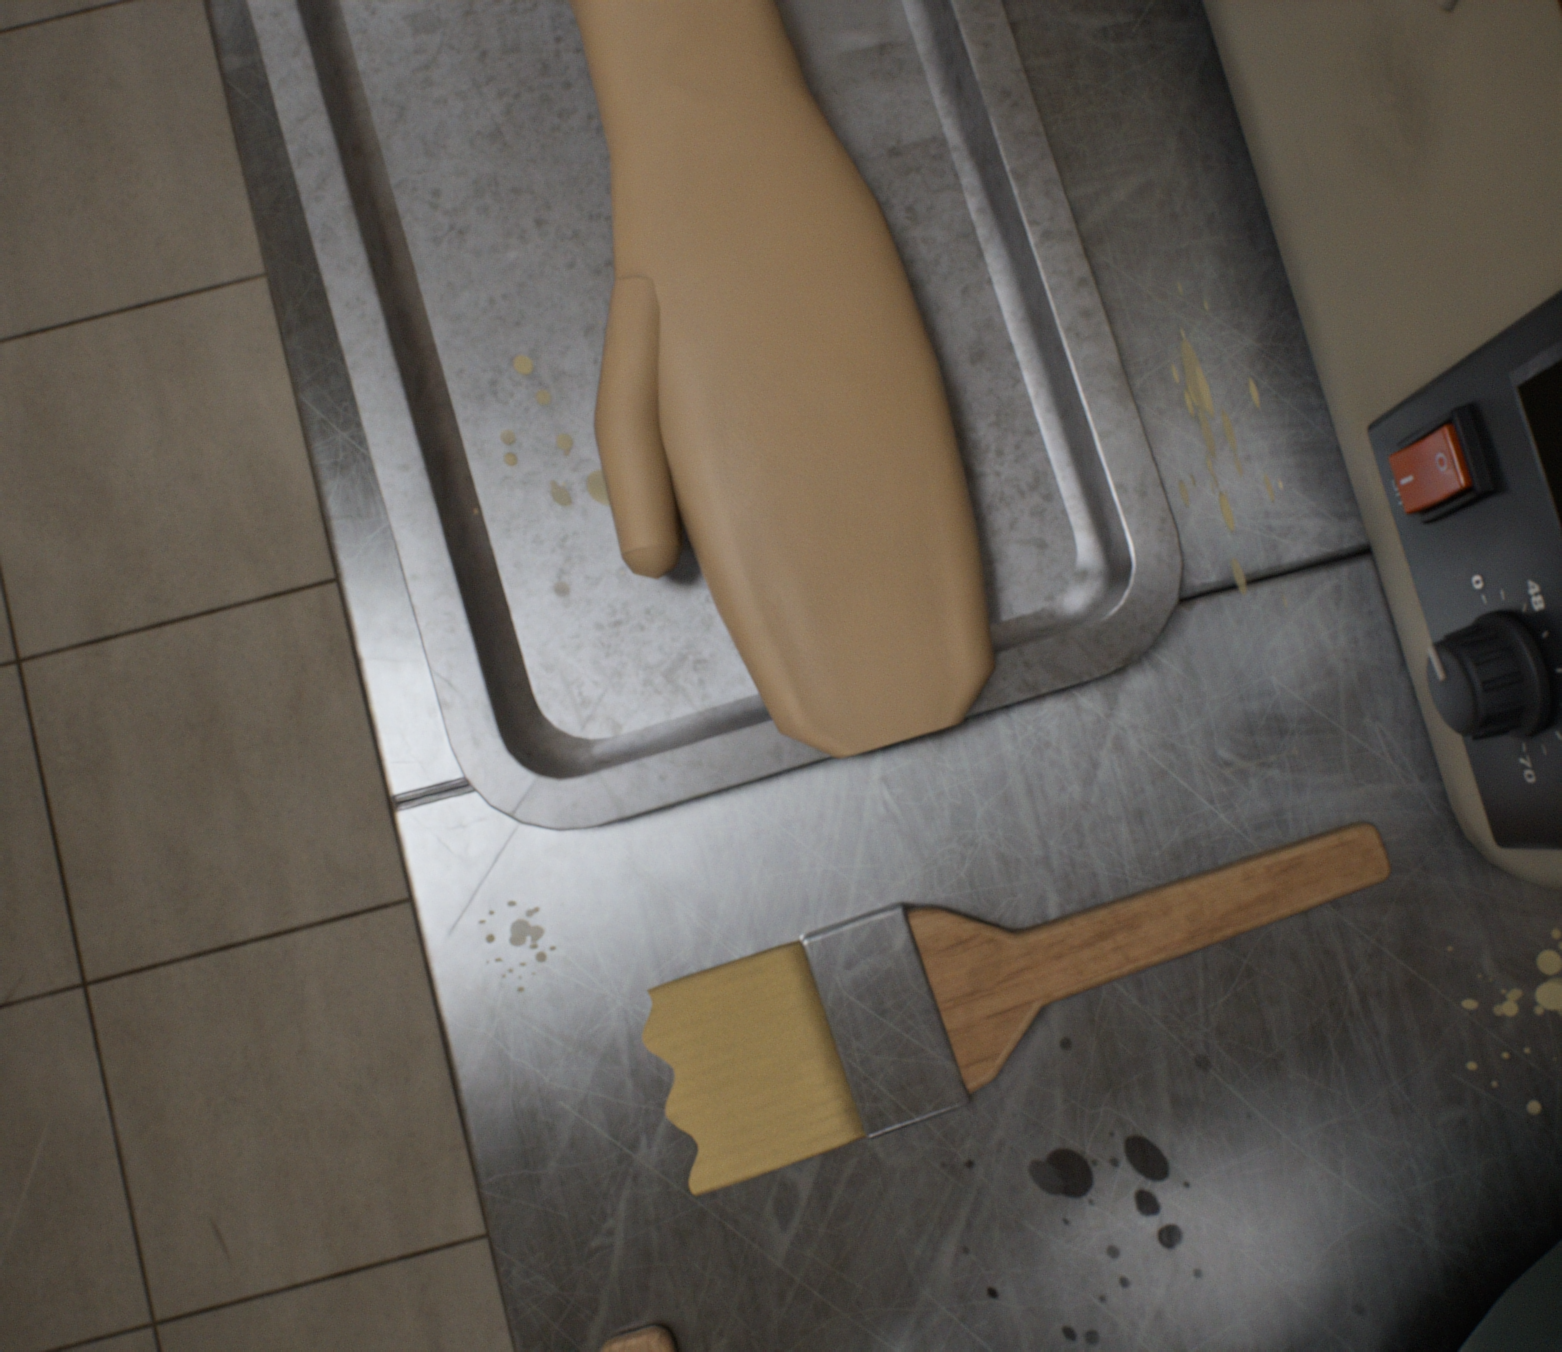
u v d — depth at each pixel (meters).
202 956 1.301
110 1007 1.296
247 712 1.324
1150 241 0.453
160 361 1.359
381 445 0.427
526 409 0.445
